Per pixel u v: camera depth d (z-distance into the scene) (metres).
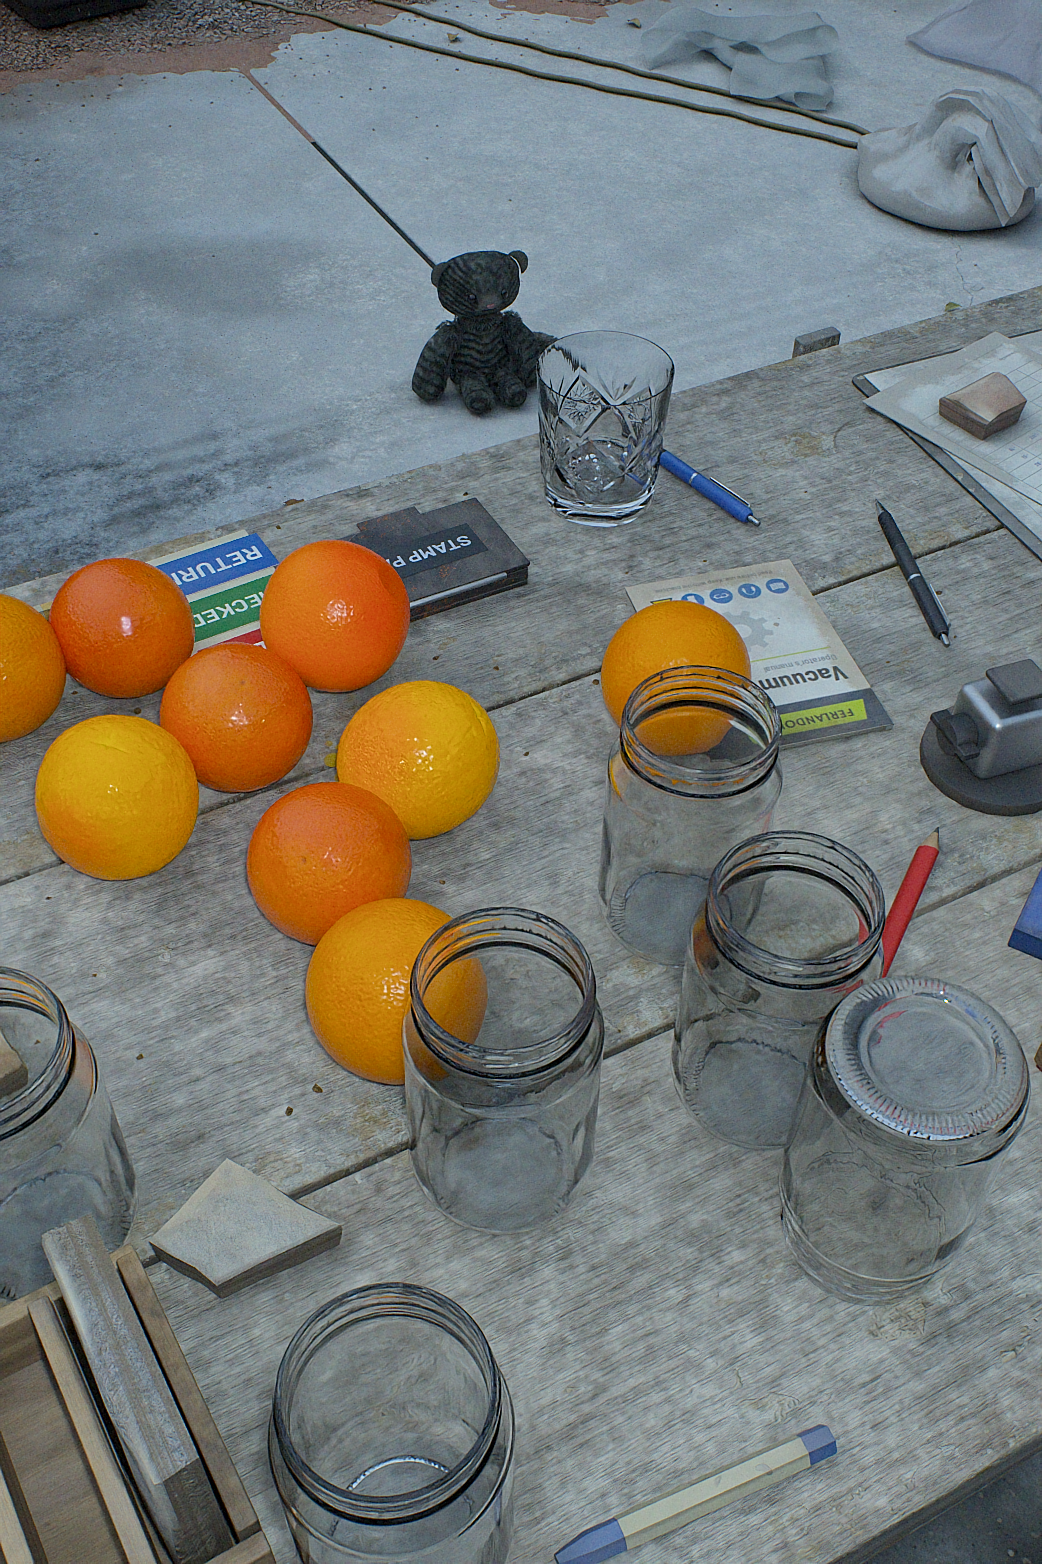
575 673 0.878
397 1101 0.683
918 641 0.900
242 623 0.896
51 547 2.191
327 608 0.784
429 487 0.997
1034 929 0.737
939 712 0.810
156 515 2.245
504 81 3.310
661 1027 0.715
